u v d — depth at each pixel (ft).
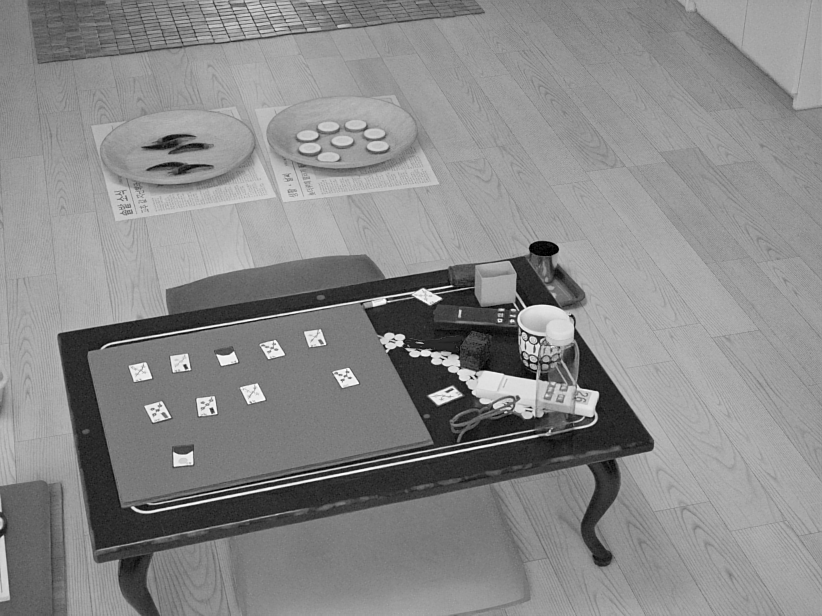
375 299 8.769
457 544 8.150
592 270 10.876
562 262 10.974
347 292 8.838
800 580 8.136
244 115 13.109
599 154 12.435
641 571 8.204
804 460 9.011
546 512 8.624
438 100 13.345
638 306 10.465
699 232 11.332
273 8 15.177
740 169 12.194
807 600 8.007
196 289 10.413
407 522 8.297
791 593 8.052
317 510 7.206
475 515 8.371
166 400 7.893
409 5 15.229
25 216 11.606
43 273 10.888
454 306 8.583
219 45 14.428
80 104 13.320
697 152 12.455
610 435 7.663
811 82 12.998
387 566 7.996
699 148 12.517
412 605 7.829
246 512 7.174
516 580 8.004
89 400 7.946
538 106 13.227
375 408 7.822
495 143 12.618
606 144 12.590
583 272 10.854
